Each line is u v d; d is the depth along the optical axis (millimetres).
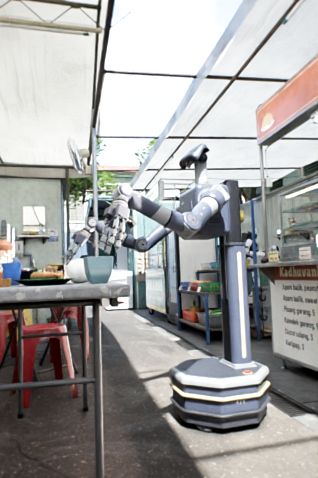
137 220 8443
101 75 2942
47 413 2101
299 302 2583
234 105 3802
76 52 3440
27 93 3782
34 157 5230
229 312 1989
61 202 5870
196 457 1540
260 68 3162
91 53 3474
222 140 4879
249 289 8565
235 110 3925
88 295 1096
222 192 1787
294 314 2643
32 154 5119
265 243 3003
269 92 3601
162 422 1917
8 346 2872
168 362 3214
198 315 4382
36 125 4296
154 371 2932
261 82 3412
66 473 1450
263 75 3295
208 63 2878
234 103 3757
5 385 1113
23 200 5474
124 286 1122
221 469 1439
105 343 4227
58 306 1164
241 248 2005
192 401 1802
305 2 2368
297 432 1741
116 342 4260
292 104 2561
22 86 3696
